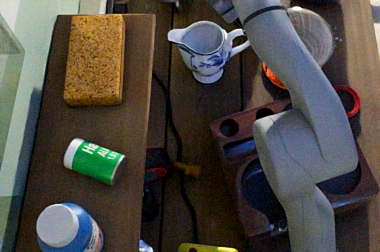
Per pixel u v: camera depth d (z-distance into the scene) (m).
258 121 0.481
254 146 0.887
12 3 0.585
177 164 0.891
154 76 0.988
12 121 0.583
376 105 0.949
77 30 0.680
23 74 0.615
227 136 0.897
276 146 0.455
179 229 0.858
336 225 0.851
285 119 0.472
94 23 0.684
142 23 0.715
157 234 0.856
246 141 0.863
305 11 0.946
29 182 0.614
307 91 0.454
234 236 0.849
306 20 0.952
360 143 0.916
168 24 1.052
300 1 1.067
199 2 1.075
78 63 0.656
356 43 1.013
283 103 0.869
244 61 1.004
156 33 1.043
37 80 0.659
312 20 0.946
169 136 0.937
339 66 0.991
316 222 0.512
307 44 0.968
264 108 0.871
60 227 0.496
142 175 0.614
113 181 0.587
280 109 0.864
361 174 0.811
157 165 0.849
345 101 0.955
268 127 0.467
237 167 0.820
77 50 0.665
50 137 0.640
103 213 0.593
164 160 0.862
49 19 0.705
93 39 0.672
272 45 0.463
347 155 0.458
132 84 0.670
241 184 0.845
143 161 0.622
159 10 1.069
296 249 0.549
